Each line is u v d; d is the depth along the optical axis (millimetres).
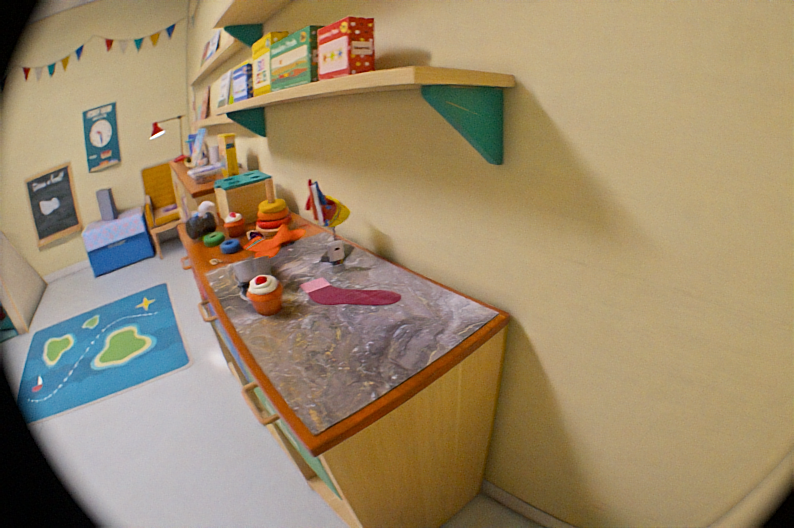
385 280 765
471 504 878
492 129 544
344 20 573
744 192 312
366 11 712
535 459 715
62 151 1886
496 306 684
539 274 593
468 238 690
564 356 593
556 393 625
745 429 321
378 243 914
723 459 350
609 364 525
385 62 716
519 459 758
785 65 213
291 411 412
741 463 316
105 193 2230
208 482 826
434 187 717
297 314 637
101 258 2197
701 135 342
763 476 266
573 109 470
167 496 687
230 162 1346
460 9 546
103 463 666
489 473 872
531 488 755
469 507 866
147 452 844
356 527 722
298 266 828
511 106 543
